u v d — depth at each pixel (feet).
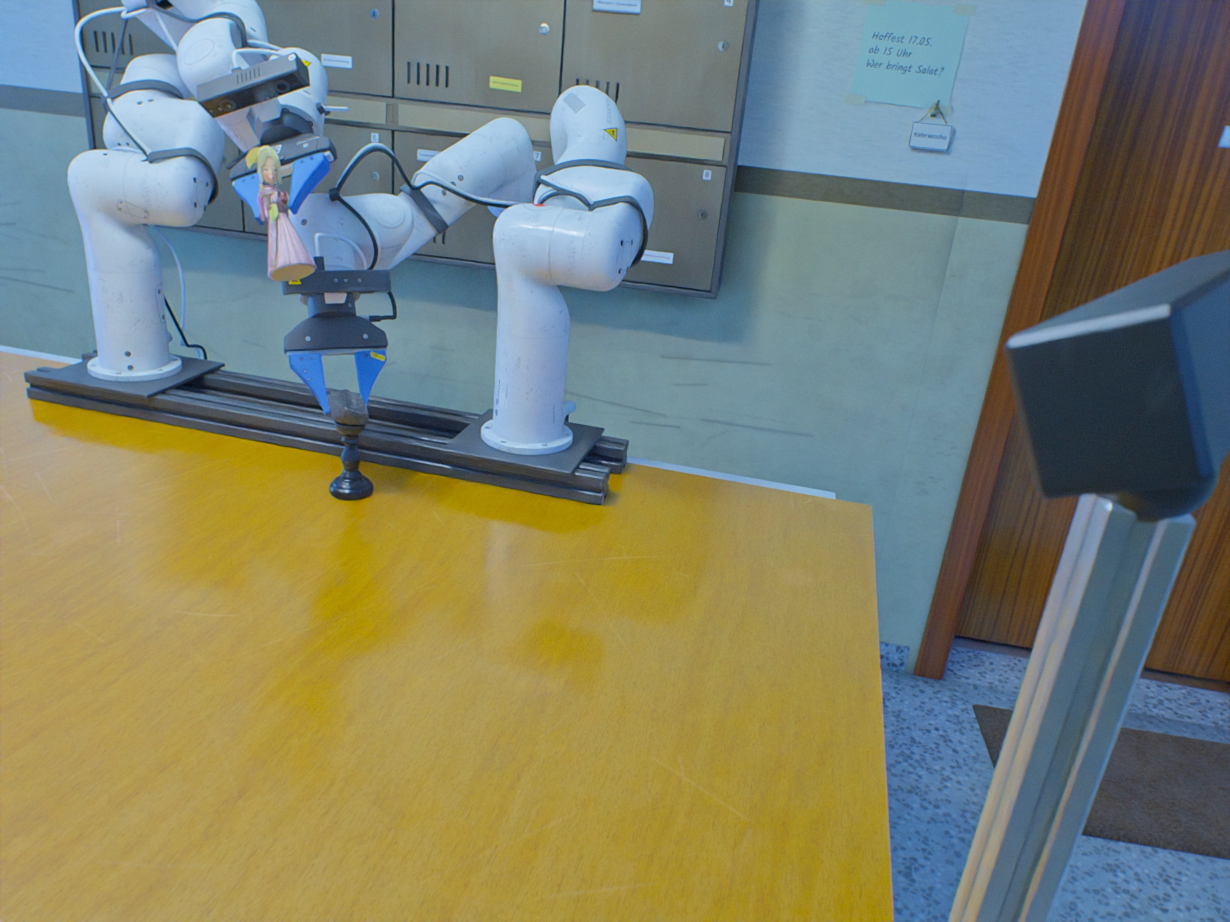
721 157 6.419
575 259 3.648
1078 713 0.784
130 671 2.614
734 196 6.987
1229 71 6.759
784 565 3.576
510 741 2.488
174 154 4.108
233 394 4.614
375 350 3.836
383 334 3.860
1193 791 6.963
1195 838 6.493
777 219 6.991
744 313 7.293
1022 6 6.209
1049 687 0.768
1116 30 6.126
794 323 7.251
